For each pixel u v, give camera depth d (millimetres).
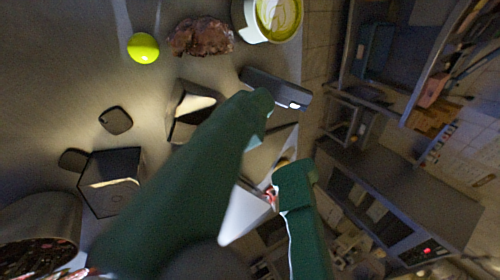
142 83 214
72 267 310
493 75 949
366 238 2887
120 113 212
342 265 3214
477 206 1193
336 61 1624
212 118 55
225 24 190
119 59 184
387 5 1226
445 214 1185
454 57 964
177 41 172
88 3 143
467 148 1185
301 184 102
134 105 223
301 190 99
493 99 982
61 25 141
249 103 80
